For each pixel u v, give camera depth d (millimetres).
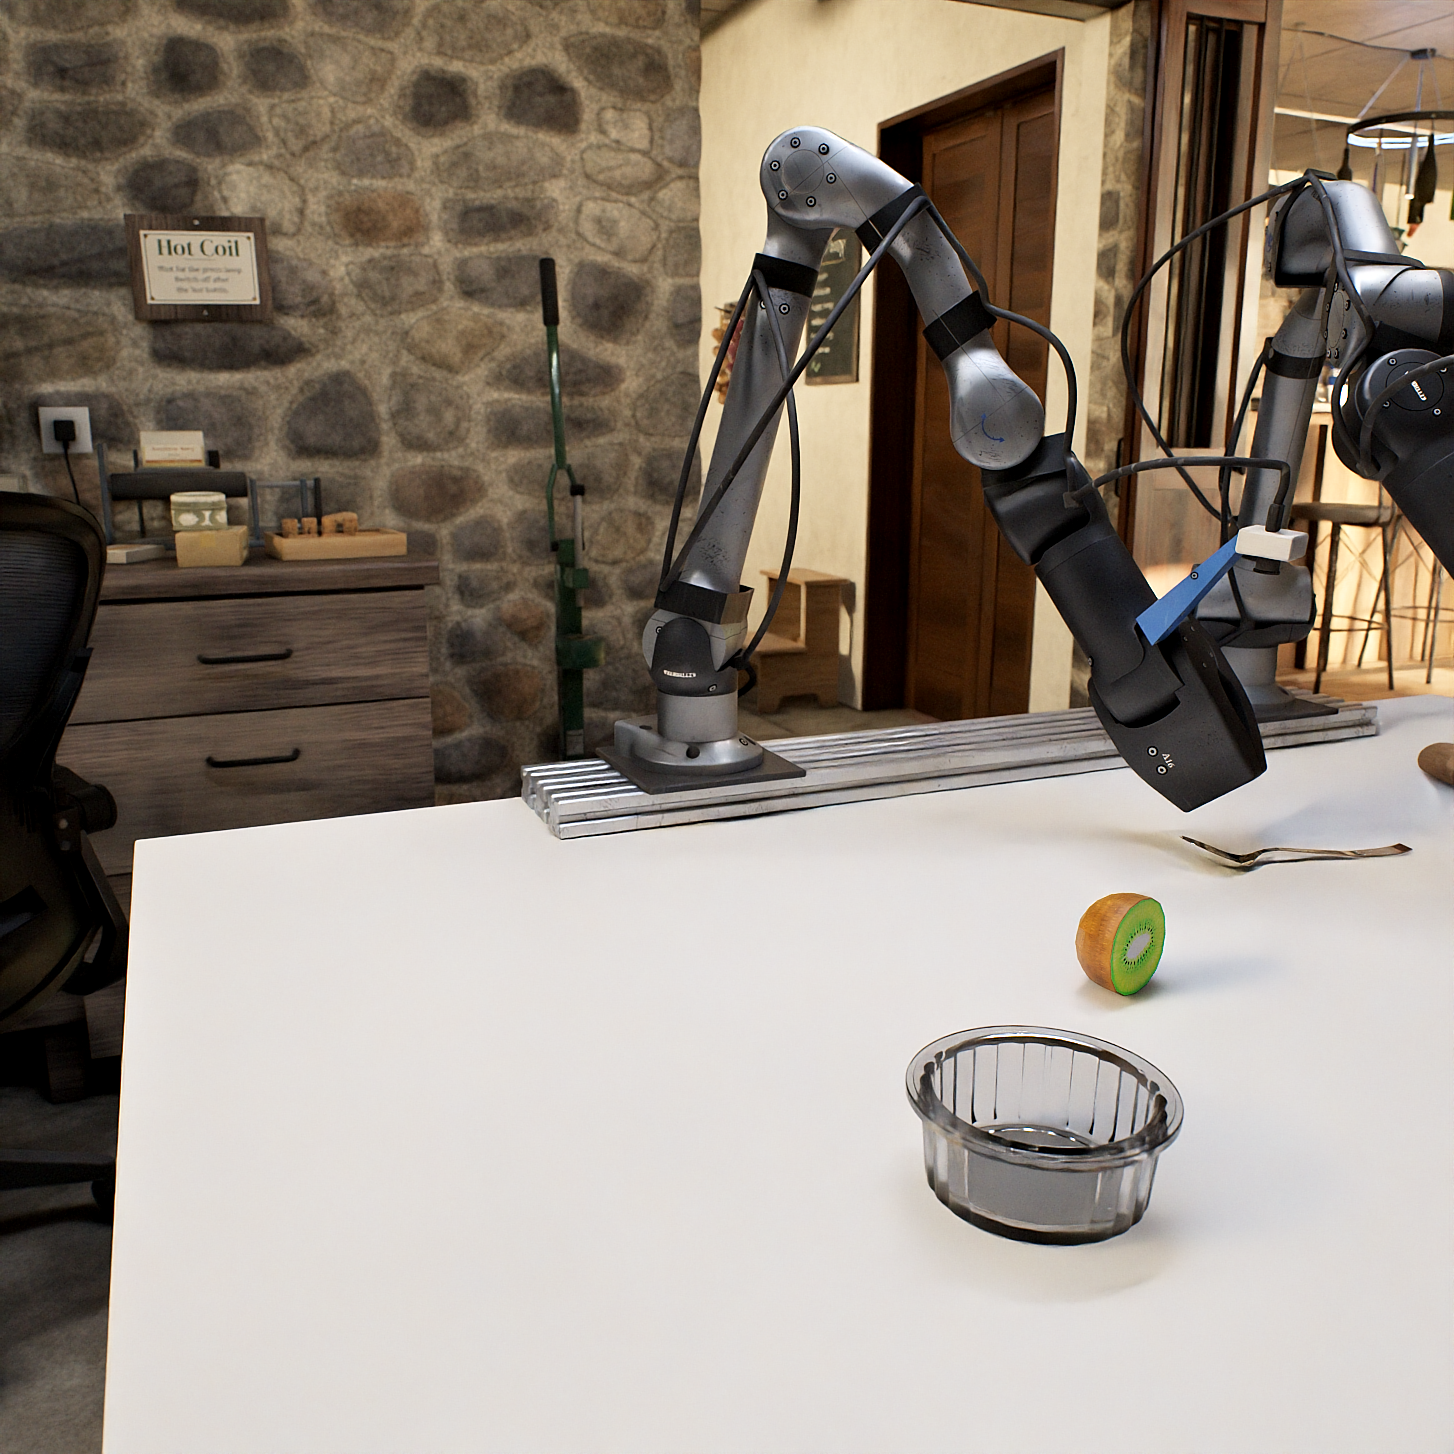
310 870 890
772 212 949
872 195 900
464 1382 415
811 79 4825
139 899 834
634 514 2868
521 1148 551
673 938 777
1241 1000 695
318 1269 470
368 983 712
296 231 2476
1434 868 902
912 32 4173
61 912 1533
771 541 5501
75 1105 2043
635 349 2793
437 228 2578
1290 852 912
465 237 2598
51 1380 1450
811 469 5103
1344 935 783
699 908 825
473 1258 477
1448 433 803
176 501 1964
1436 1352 428
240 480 2234
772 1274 469
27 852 1466
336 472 2599
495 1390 412
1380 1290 460
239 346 2465
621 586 2894
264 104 2407
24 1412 1402
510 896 844
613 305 2743
